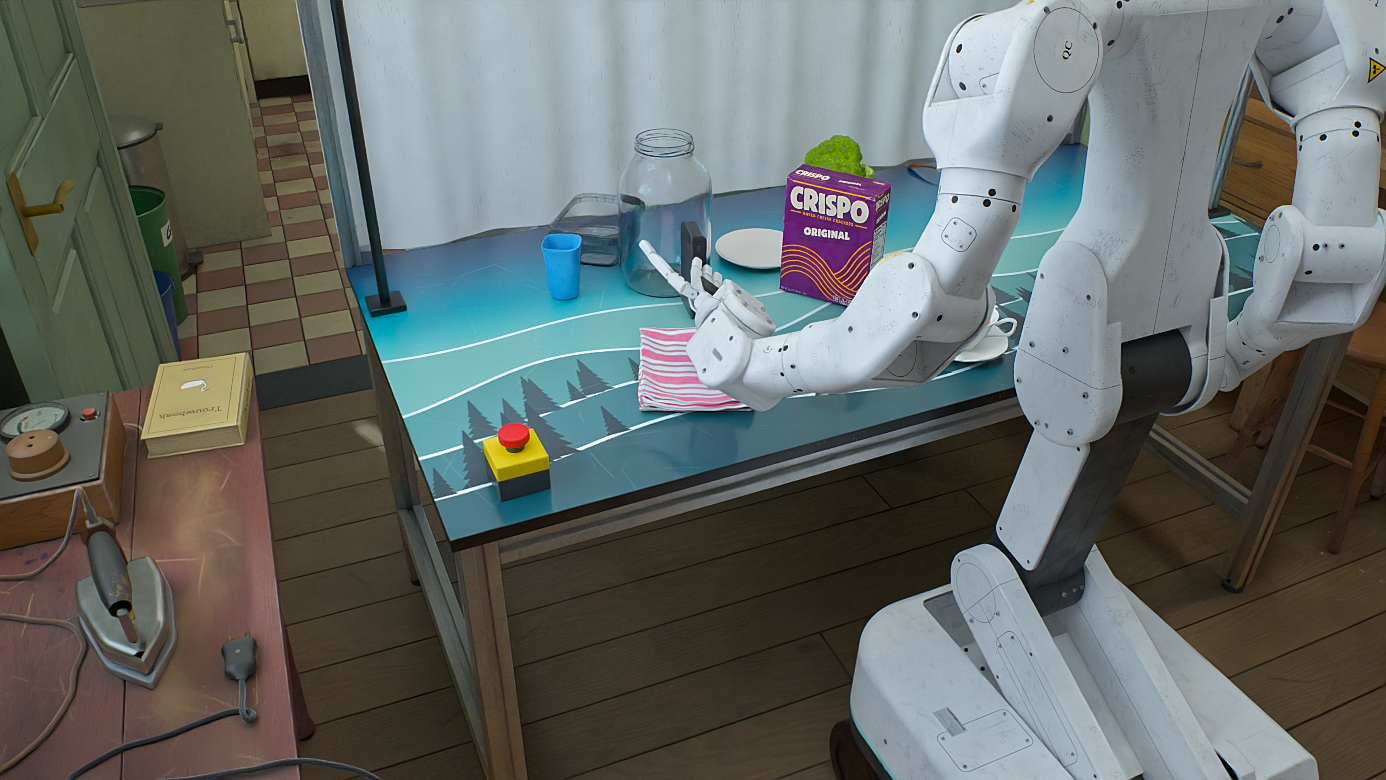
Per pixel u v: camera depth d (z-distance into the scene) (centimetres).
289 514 247.2
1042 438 140.8
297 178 428.1
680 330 165.4
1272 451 208.8
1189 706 153.3
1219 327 127.0
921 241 107.1
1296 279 119.3
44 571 121.1
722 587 228.0
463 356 161.2
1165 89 109.9
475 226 198.7
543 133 193.7
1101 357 120.4
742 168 216.6
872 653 162.2
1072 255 120.4
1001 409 159.5
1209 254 123.3
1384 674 207.1
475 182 194.4
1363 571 232.8
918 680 157.5
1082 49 100.1
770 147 216.0
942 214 105.0
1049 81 99.2
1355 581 230.3
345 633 215.1
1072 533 145.6
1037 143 100.8
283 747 100.8
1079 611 158.9
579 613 220.9
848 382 113.0
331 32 170.3
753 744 192.9
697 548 238.7
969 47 105.2
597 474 136.4
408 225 191.6
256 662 109.9
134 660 105.3
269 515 131.6
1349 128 113.4
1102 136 118.9
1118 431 132.3
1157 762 149.3
